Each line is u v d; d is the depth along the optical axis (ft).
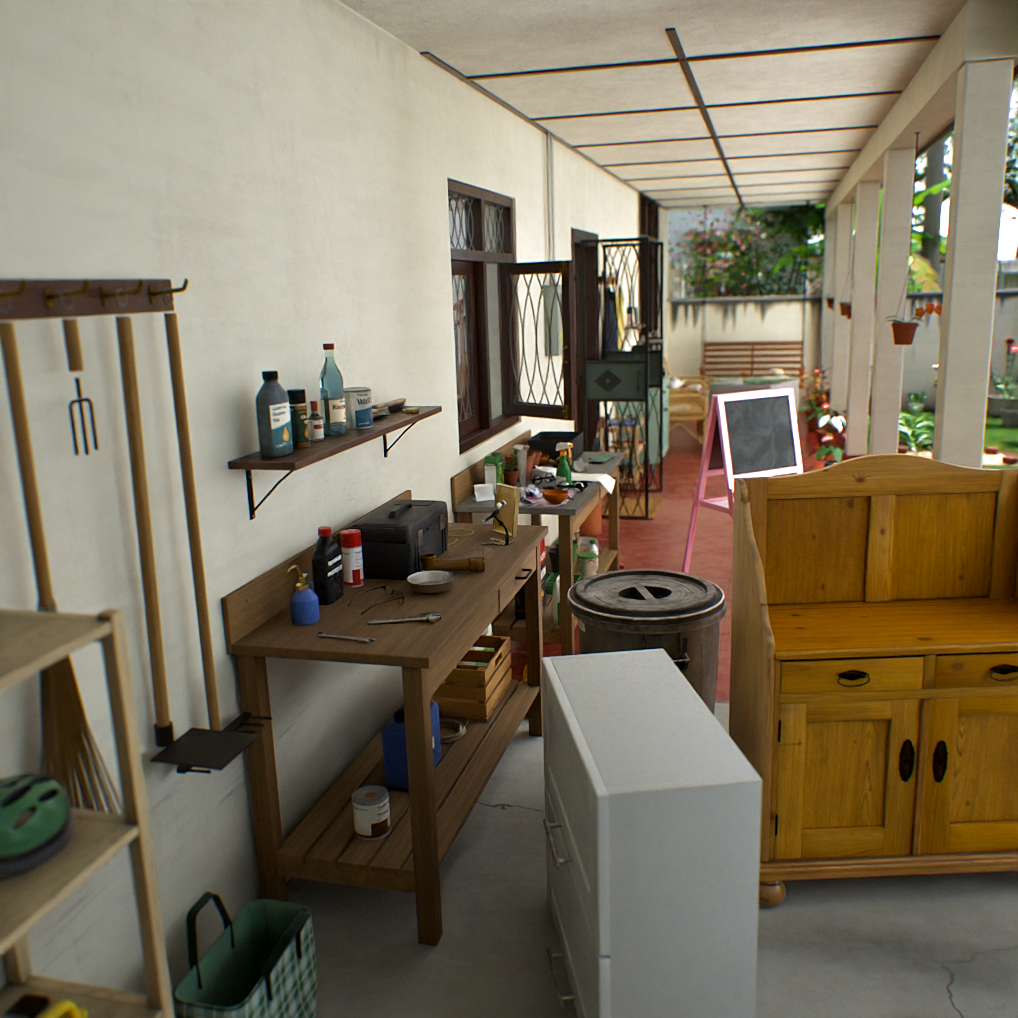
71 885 5.059
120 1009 5.877
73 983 6.114
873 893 9.384
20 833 5.135
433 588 9.677
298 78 9.597
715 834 6.640
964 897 9.281
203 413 8.147
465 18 11.264
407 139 12.478
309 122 9.849
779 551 9.793
